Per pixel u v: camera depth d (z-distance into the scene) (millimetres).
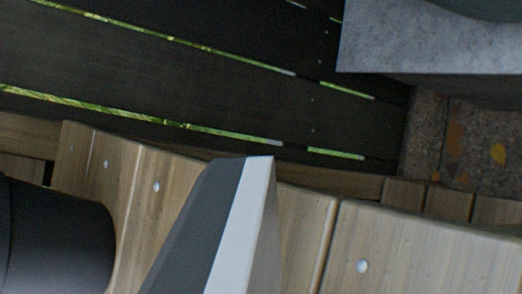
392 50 645
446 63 567
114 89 736
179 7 789
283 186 261
